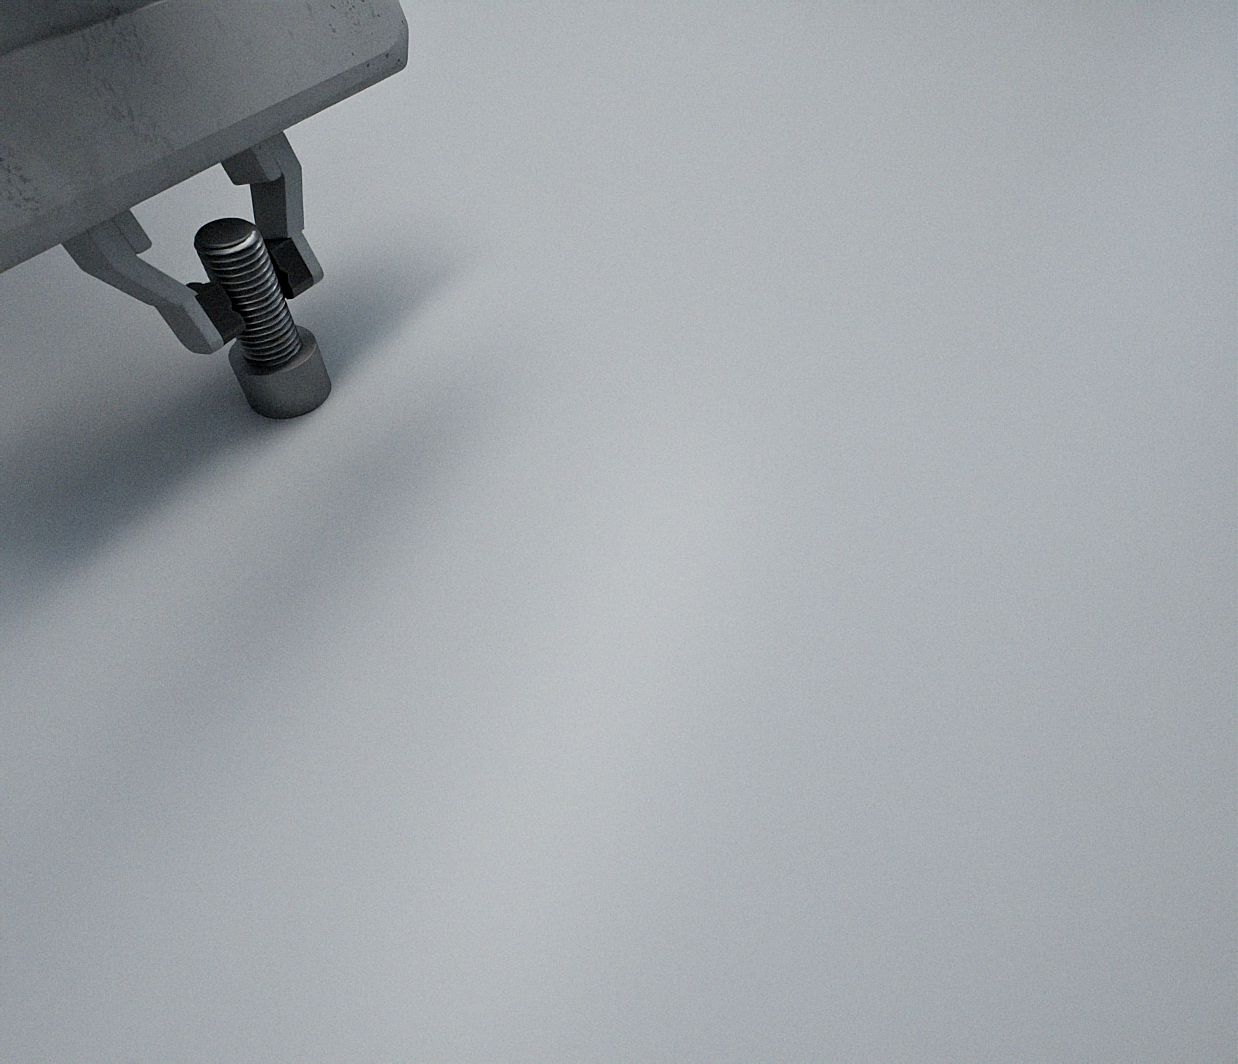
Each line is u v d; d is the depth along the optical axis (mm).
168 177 214
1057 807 191
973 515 252
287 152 248
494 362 300
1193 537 248
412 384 291
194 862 180
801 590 232
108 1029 159
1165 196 395
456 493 255
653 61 504
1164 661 218
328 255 348
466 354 303
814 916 174
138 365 296
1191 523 251
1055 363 305
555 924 172
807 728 203
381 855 181
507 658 216
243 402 283
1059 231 371
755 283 338
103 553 238
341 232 361
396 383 291
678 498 255
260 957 167
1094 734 203
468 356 302
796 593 231
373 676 211
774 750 199
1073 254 358
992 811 190
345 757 197
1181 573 238
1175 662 218
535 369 298
